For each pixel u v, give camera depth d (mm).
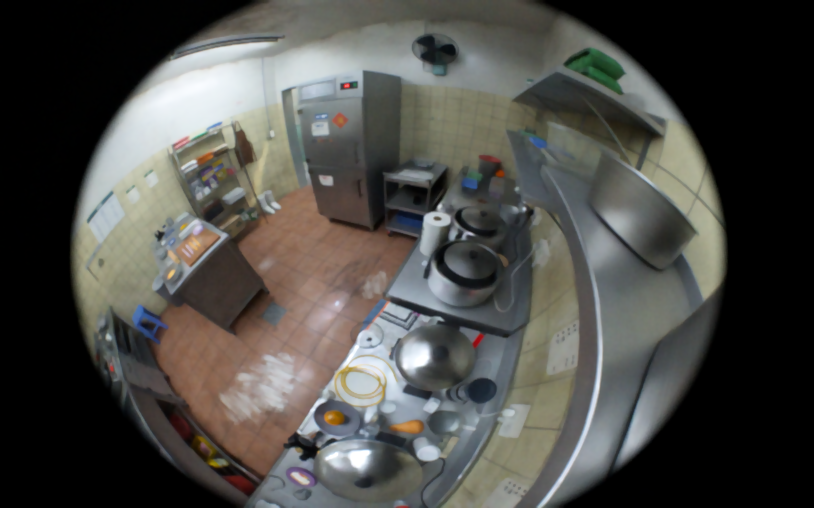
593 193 160
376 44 1067
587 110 313
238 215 2173
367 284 1936
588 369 64
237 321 1547
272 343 1448
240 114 1577
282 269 2033
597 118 327
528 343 617
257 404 1016
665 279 90
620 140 242
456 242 912
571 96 252
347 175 1844
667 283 86
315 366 1352
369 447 340
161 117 557
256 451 654
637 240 107
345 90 1137
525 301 764
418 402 605
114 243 593
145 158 682
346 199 2100
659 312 67
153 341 1067
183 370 999
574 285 475
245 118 1692
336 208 2265
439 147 1975
